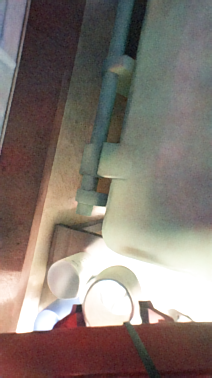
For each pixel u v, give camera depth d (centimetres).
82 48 44.3
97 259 41.9
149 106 23.7
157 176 22.1
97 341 12.5
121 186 24.7
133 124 24.9
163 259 22.4
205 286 34.8
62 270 39.5
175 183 21.7
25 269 30.5
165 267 23.3
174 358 10.9
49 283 35.0
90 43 47.4
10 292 29.3
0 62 25.7
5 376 10.8
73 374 10.4
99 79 56.1
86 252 42.9
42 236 42.7
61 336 13.2
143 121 24.0
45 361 11.4
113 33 29.4
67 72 31.6
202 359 10.8
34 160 29.7
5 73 26.6
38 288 45.2
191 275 22.3
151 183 22.3
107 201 26.8
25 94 28.8
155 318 16.2
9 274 29.2
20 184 29.2
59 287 36.3
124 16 29.0
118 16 29.2
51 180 42.1
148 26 25.8
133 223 23.2
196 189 21.0
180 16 23.1
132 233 23.3
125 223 23.7
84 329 13.7
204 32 22.3
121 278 19.0
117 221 24.4
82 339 12.7
